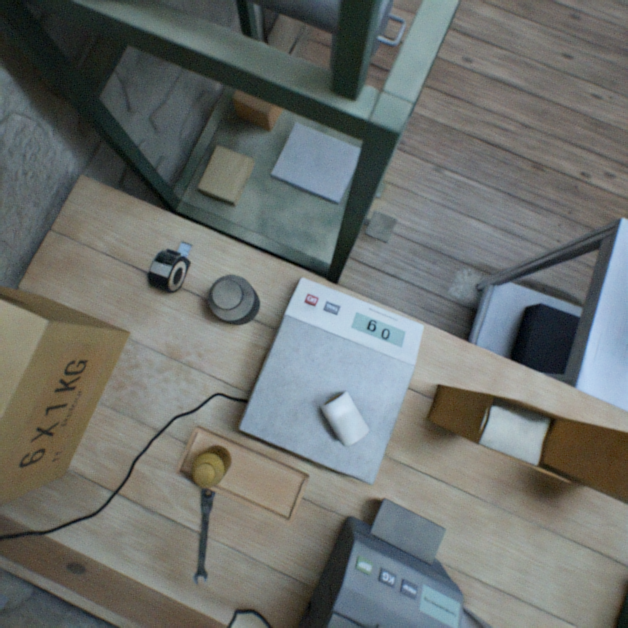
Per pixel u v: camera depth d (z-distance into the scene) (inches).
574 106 70.99
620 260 35.34
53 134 29.19
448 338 30.49
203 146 46.17
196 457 28.96
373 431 25.87
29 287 31.04
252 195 45.34
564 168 69.34
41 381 22.14
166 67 37.81
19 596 23.88
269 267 31.26
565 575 28.19
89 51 27.54
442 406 27.86
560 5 73.84
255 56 15.49
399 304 66.02
